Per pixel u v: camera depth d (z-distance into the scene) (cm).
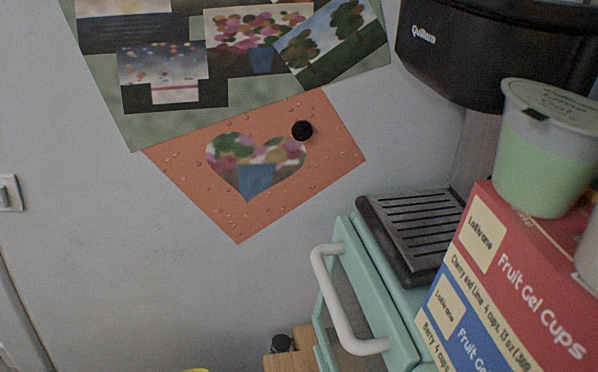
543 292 14.6
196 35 32.3
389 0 32.5
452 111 38.9
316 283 49.0
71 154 36.4
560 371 13.5
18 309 46.7
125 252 42.9
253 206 41.6
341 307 30.0
